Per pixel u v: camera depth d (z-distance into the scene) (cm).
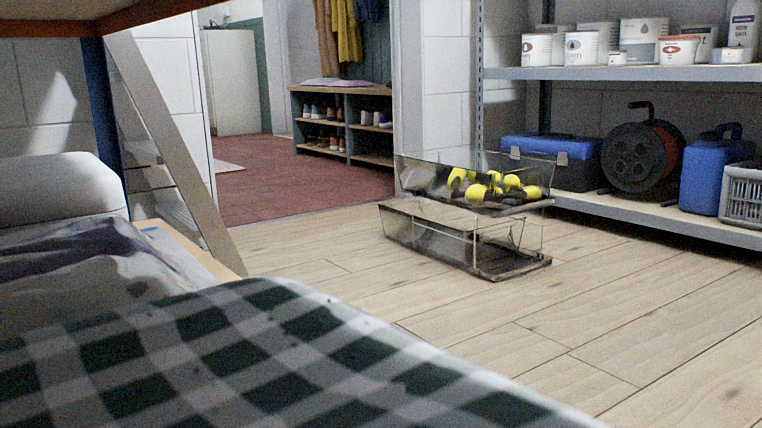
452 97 240.6
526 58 214.9
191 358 27.8
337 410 22.1
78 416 23.6
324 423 21.1
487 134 256.6
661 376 108.8
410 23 228.8
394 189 273.2
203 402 24.2
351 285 157.9
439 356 25.6
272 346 28.6
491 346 122.0
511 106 262.0
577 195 207.6
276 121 500.1
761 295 142.8
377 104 340.6
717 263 165.1
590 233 196.5
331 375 25.5
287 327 30.3
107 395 25.0
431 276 162.6
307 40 515.0
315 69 525.0
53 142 159.7
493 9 244.5
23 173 89.9
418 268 169.0
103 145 123.3
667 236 190.7
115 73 129.4
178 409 23.8
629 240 187.9
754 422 94.4
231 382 25.7
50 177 85.8
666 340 122.2
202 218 143.4
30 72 153.5
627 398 102.7
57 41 155.7
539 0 250.9
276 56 488.9
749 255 170.6
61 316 44.8
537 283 155.0
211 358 27.8
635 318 132.7
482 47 225.9
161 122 134.7
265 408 23.3
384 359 26.2
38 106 156.0
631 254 174.8
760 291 145.2
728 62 162.1
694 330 126.1
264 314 31.8
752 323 128.4
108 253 57.0
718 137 173.4
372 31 352.0
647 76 173.6
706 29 182.4
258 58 498.7
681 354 116.4
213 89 485.7
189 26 174.6
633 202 195.3
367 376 24.9
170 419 23.1
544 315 135.7
